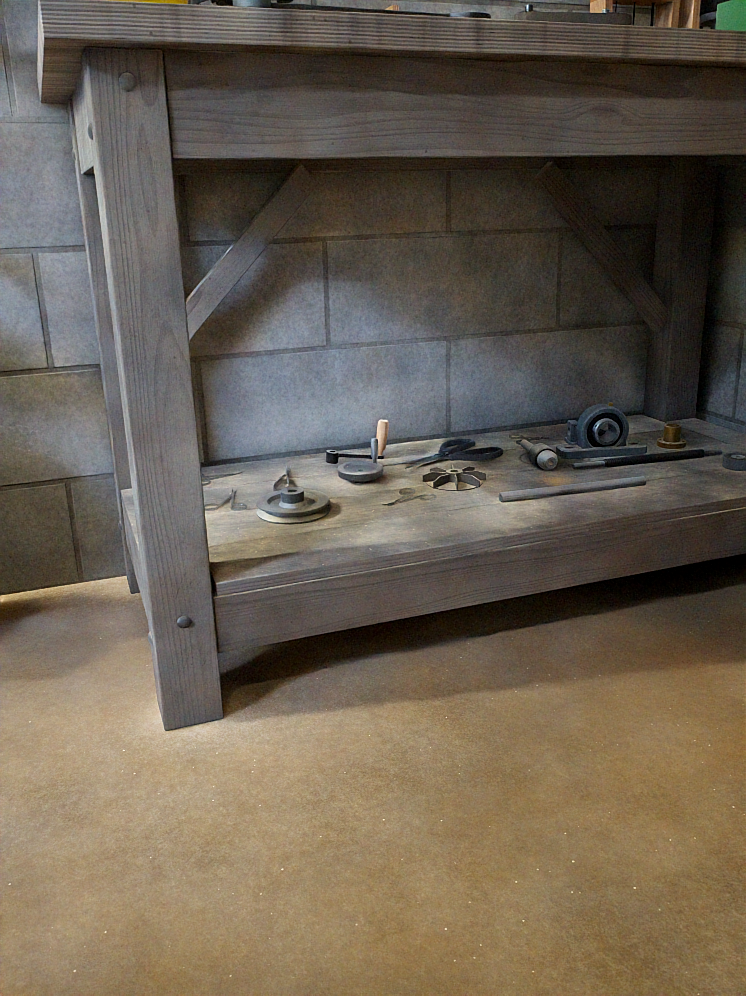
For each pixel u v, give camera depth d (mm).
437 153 1083
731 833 966
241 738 1160
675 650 1355
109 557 1657
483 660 1340
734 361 1864
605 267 1778
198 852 958
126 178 966
